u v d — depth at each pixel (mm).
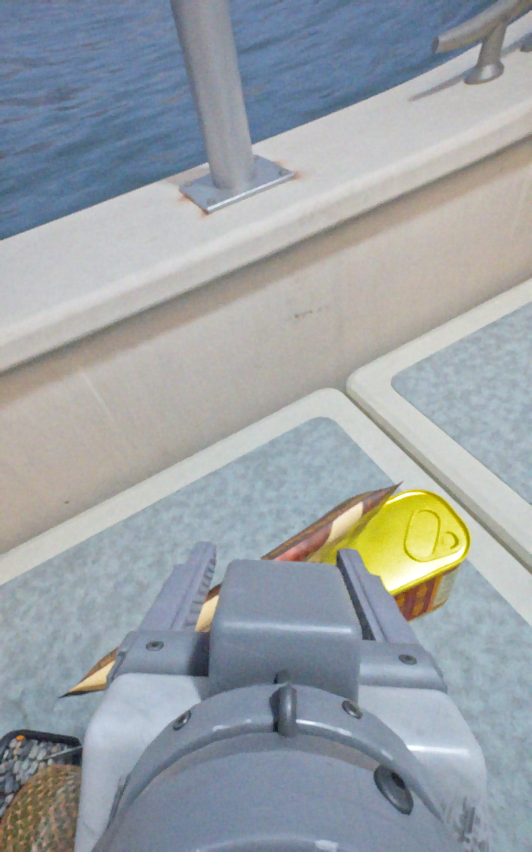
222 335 542
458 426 441
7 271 474
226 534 407
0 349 402
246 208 474
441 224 601
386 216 550
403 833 59
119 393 525
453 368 493
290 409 497
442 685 108
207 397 593
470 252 662
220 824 57
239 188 496
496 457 412
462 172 563
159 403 561
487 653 313
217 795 61
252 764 64
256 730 77
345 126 580
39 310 409
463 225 621
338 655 91
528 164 609
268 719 77
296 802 58
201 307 505
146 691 100
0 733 335
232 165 482
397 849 57
